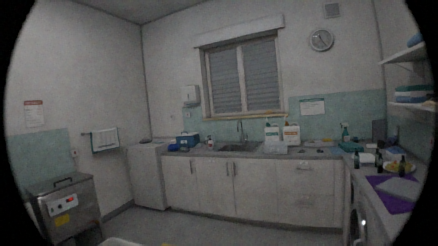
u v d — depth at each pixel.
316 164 1.805
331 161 1.746
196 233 2.140
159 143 2.827
